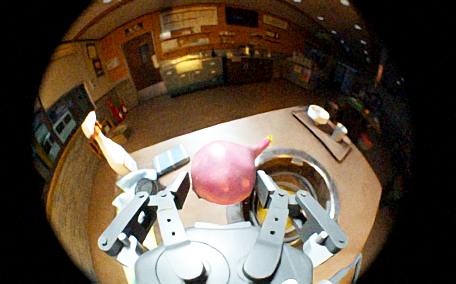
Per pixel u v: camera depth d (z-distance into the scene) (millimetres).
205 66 2273
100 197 772
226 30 2085
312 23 1313
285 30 2242
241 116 1754
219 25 1920
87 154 931
